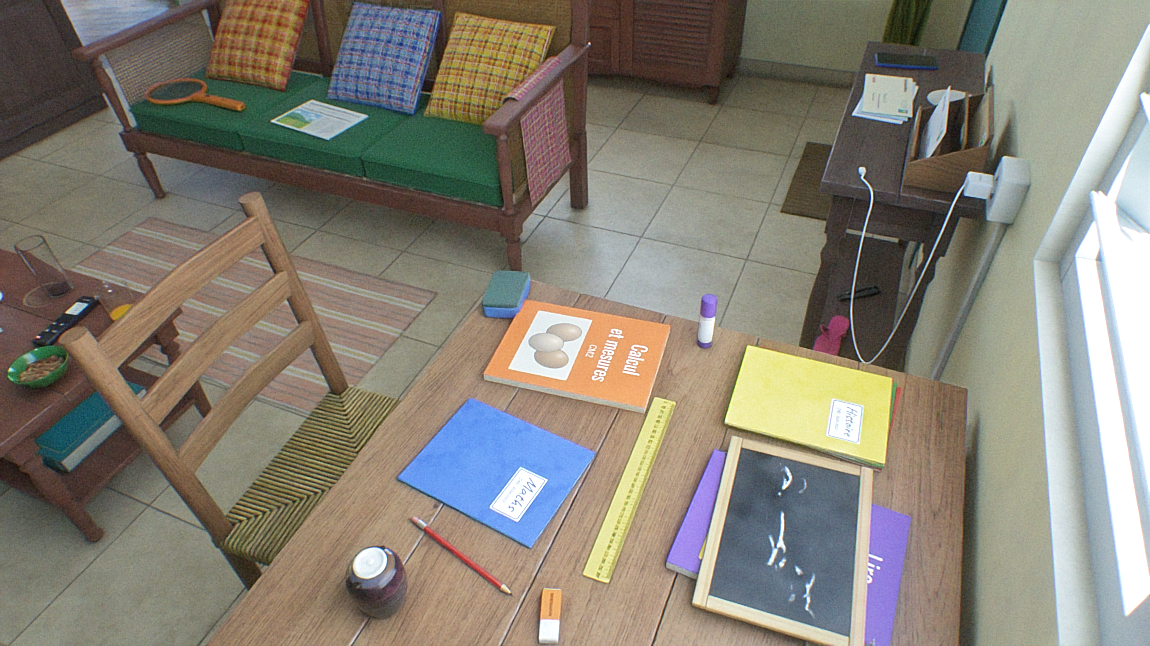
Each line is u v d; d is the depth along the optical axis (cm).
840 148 155.1
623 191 295.2
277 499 133.2
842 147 155.4
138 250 273.5
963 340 132.8
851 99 172.6
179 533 180.9
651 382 110.2
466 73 250.3
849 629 80.2
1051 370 84.3
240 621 85.2
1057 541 67.9
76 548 178.6
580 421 106.7
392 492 98.3
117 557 176.4
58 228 287.3
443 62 255.8
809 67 362.6
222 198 300.7
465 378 114.0
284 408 211.4
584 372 112.2
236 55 282.2
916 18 309.9
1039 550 70.5
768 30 359.9
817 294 167.2
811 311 170.9
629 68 353.0
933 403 107.2
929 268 152.4
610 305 126.2
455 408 109.3
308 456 140.8
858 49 348.9
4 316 179.4
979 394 110.3
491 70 247.3
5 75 322.0
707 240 267.8
